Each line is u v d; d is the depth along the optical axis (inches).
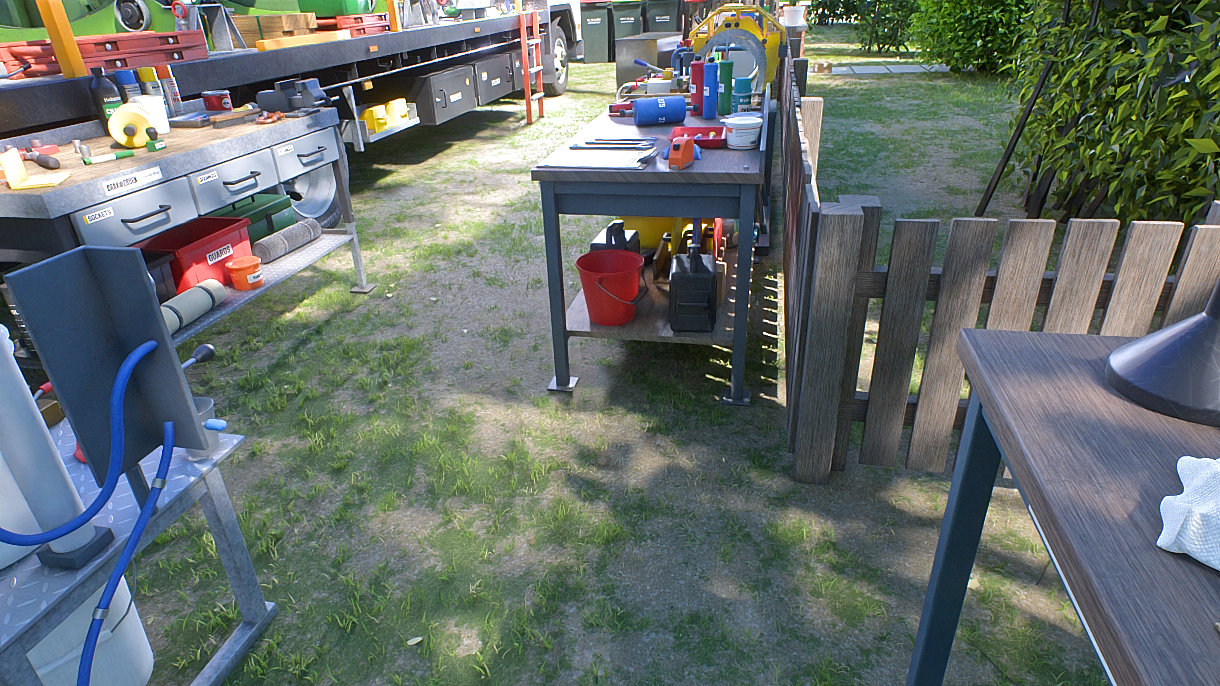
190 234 109.37
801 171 84.81
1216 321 23.93
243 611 59.15
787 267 106.50
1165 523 19.21
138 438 46.56
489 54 259.63
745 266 81.14
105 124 97.37
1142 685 15.41
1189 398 23.61
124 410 45.39
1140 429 23.45
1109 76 111.06
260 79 129.51
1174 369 24.15
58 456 42.33
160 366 44.94
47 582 42.88
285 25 143.45
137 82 104.58
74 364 41.87
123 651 53.21
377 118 179.03
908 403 70.72
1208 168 93.90
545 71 323.69
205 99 112.70
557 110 301.12
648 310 96.42
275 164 101.98
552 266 86.52
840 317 65.58
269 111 108.93
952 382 67.85
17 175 72.84
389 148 241.26
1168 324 61.32
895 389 69.54
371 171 212.67
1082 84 134.26
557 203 84.00
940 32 347.38
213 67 118.51
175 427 47.18
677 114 101.41
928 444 71.36
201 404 54.70
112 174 76.68
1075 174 148.53
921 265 63.60
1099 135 118.56
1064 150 128.71
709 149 86.55
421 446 83.24
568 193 82.08
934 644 36.15
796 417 74.24
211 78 118.23
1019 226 60.39
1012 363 27.65
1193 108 97.91
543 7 290.08
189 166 86.75
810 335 67.04
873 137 225.06
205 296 93.24
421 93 202.84
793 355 76.60
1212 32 86.32
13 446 40.17
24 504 44.41
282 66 135.09
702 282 86.27
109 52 104.46
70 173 77.51
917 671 37.28
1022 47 156.84
